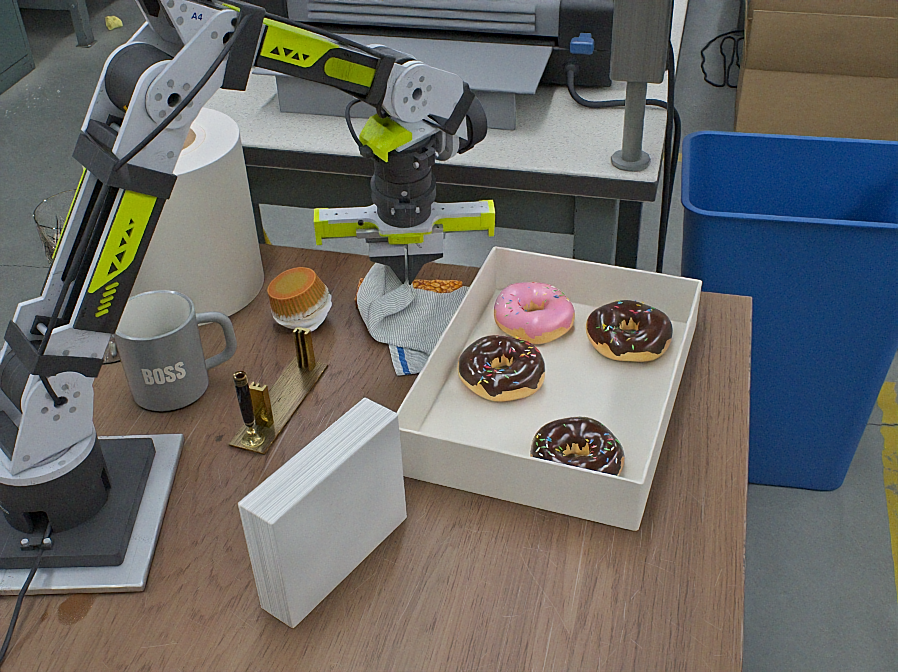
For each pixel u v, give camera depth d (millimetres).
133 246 829
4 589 870
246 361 1114
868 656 1652
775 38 2714
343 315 1173
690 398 1043
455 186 1289
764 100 2849
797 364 1746
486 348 1060
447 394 1056
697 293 1081
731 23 3723
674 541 898
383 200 1038
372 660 814
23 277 2591
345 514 841
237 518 937
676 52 1421
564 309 1109
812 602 1738
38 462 869
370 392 1067
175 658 822
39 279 2581
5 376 854
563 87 1344
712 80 3353
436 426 1019
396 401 1054
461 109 1003
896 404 2113
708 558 882
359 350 1122
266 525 769
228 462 993
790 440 1862
